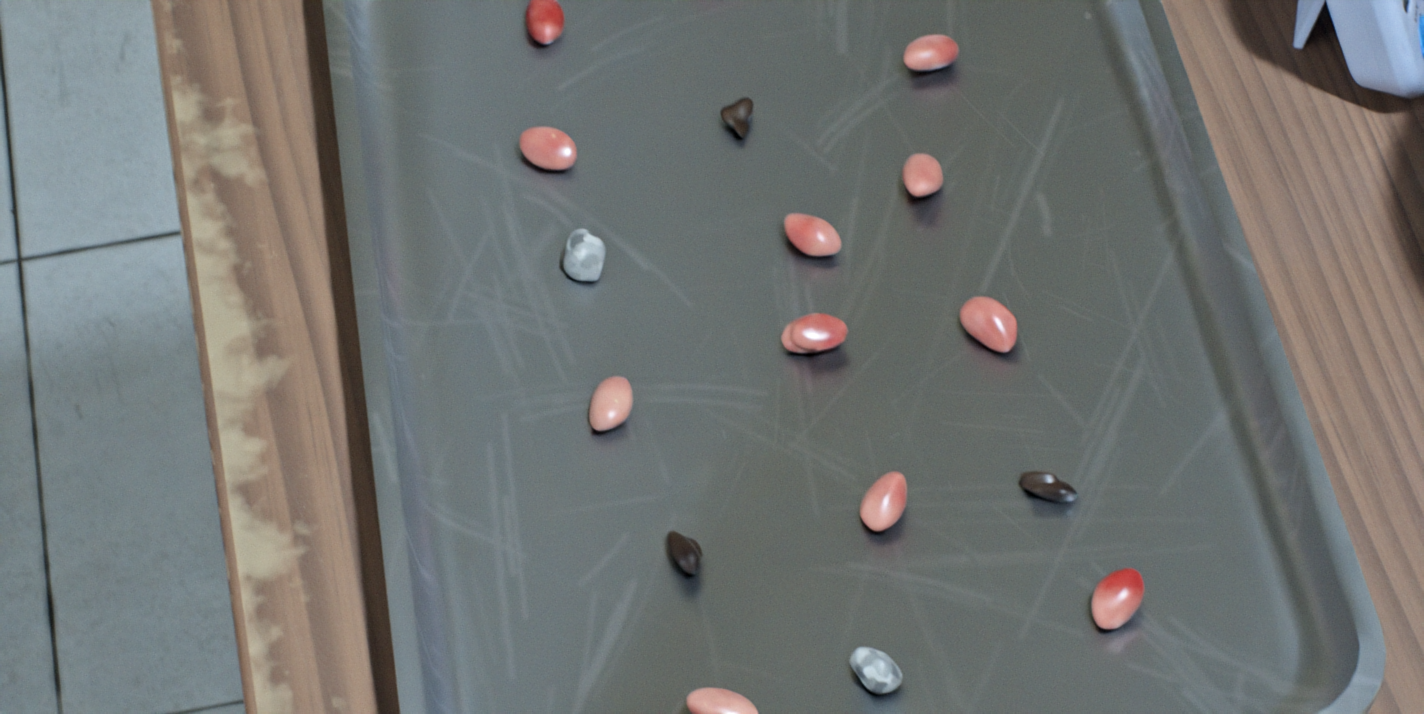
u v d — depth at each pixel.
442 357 0.718
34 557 1.595
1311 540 0.669
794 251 0.736
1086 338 0.717
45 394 1.663
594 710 0.656
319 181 0.758
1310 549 0.669
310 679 0.667
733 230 0.740
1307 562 0.670
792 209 0.744
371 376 0.696
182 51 0.787
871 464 0.696
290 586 0.682
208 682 1.545
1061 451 0.697
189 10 0.796
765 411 0.706
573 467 0.697
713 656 0.664
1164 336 0.717
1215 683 0.657
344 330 0.728
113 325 1.692
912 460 0.696
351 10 0.777
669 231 0.741
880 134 0.759
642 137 0.760
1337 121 0.764
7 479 1.627
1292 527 0.677
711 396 0.709
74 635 1.565
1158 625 0.667
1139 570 0.676
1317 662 0.658
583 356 0.717
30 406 1.658
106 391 1.663
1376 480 0.694
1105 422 0.702
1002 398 0.707
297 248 0.744
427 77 0.775
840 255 0.735
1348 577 0.657
